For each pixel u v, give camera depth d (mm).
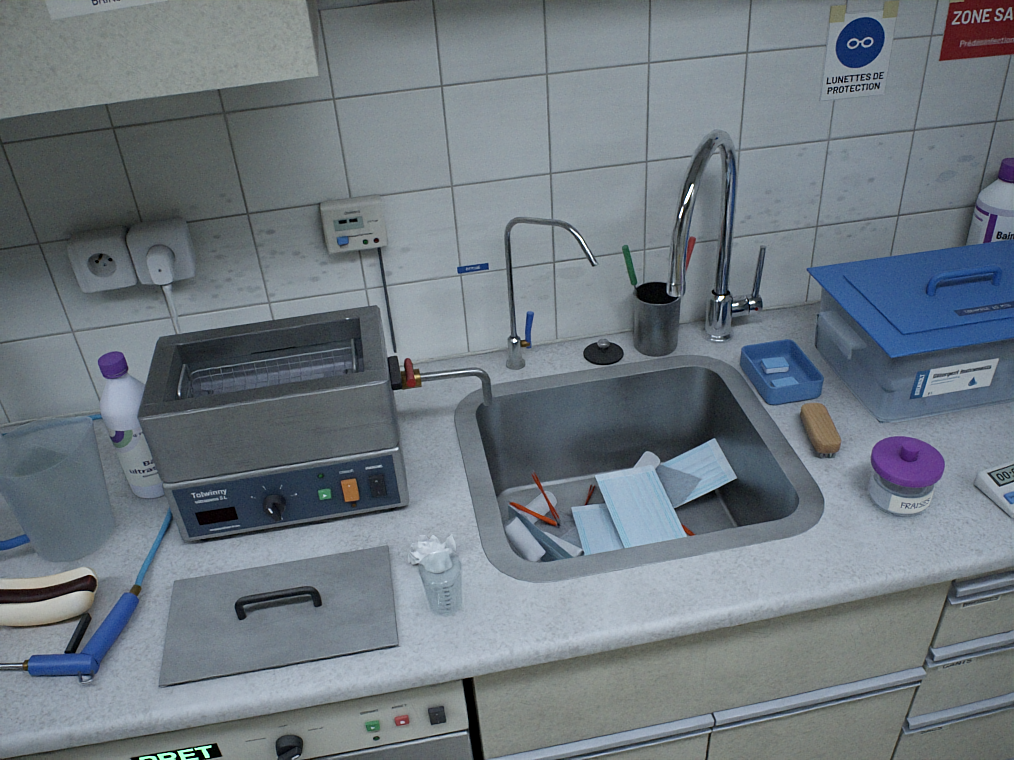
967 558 1075
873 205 1486
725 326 1480
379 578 1096
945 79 1379
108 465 1320
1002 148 1469
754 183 1422
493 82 1257
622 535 1337
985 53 1364
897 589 1070
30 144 1185
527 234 1400
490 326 1482
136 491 1246
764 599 1045
